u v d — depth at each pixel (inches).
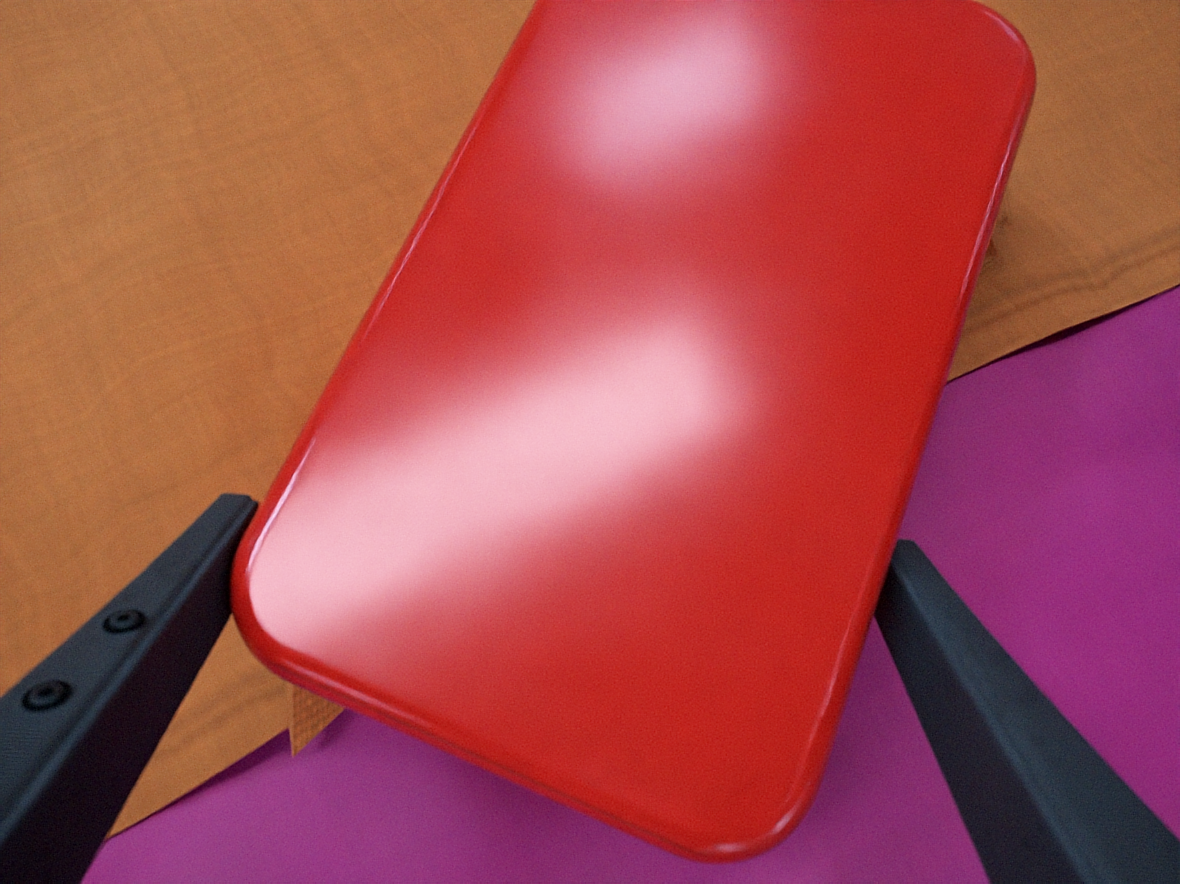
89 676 2.84
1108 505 5.43
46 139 5.98
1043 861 2.66
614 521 3.70
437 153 6.03
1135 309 5.85
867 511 3.74
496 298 4.00
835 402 3.89
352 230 5.84
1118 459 5.52
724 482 3.77
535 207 4.15
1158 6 6.58
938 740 3.41
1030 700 3.14
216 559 3.60
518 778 3.44
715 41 4.47
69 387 5.40
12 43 6.20
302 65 6.22
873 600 3.67
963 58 4.47
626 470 3.77
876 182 4.24
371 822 4.78
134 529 5.04
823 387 3.91
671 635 3.57
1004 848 2.88
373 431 3.80
